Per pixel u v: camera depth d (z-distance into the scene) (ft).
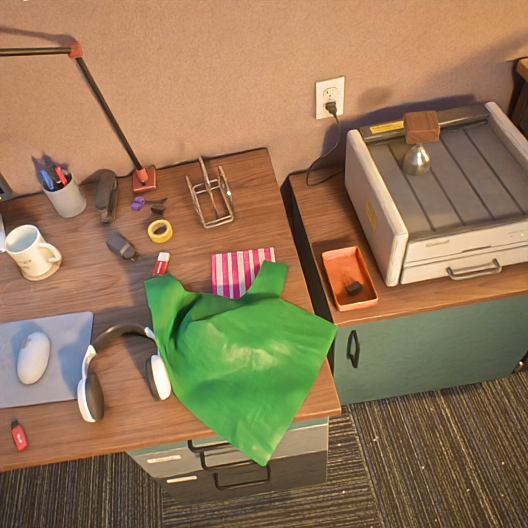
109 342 3.304
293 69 3.799
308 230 4.126
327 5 3.443
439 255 3.370
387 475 4.626
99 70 3.630
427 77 3.988
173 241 3.787
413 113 3.389
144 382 3.076
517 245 3.380
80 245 3.925
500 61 3.947
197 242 3.740
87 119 3.941
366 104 4.126
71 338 3.360
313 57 3.739
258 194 3.957
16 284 3.773
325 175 4.505
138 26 3.411
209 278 3.505
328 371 2.924
